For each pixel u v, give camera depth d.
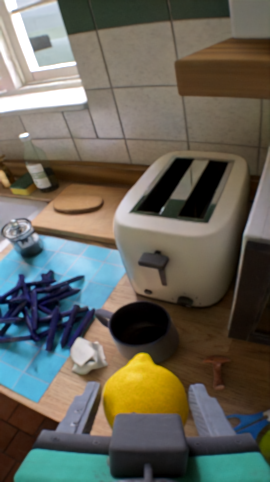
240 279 0.285
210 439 0.132
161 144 0.683
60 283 0.528
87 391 0.216
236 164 0.465
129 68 0.544
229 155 0.490
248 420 0.328
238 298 0.315
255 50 0.182
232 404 0.355
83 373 0.418
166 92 0.565
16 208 0.848
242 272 0.275
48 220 0.692
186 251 0.370
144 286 0.475
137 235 0.385
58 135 0.773
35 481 0.091
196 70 0.167
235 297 0.343
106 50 0.523
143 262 0.372
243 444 0.124
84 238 0.651
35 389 0.407
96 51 0.531
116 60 0.537
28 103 0.746
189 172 0.462
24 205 0.818
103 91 0.613
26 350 0.463
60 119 0.723
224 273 0.423
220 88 0.171
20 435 1.054
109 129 0.699
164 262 0.367
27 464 0.102
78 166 0.806
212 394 0.371
